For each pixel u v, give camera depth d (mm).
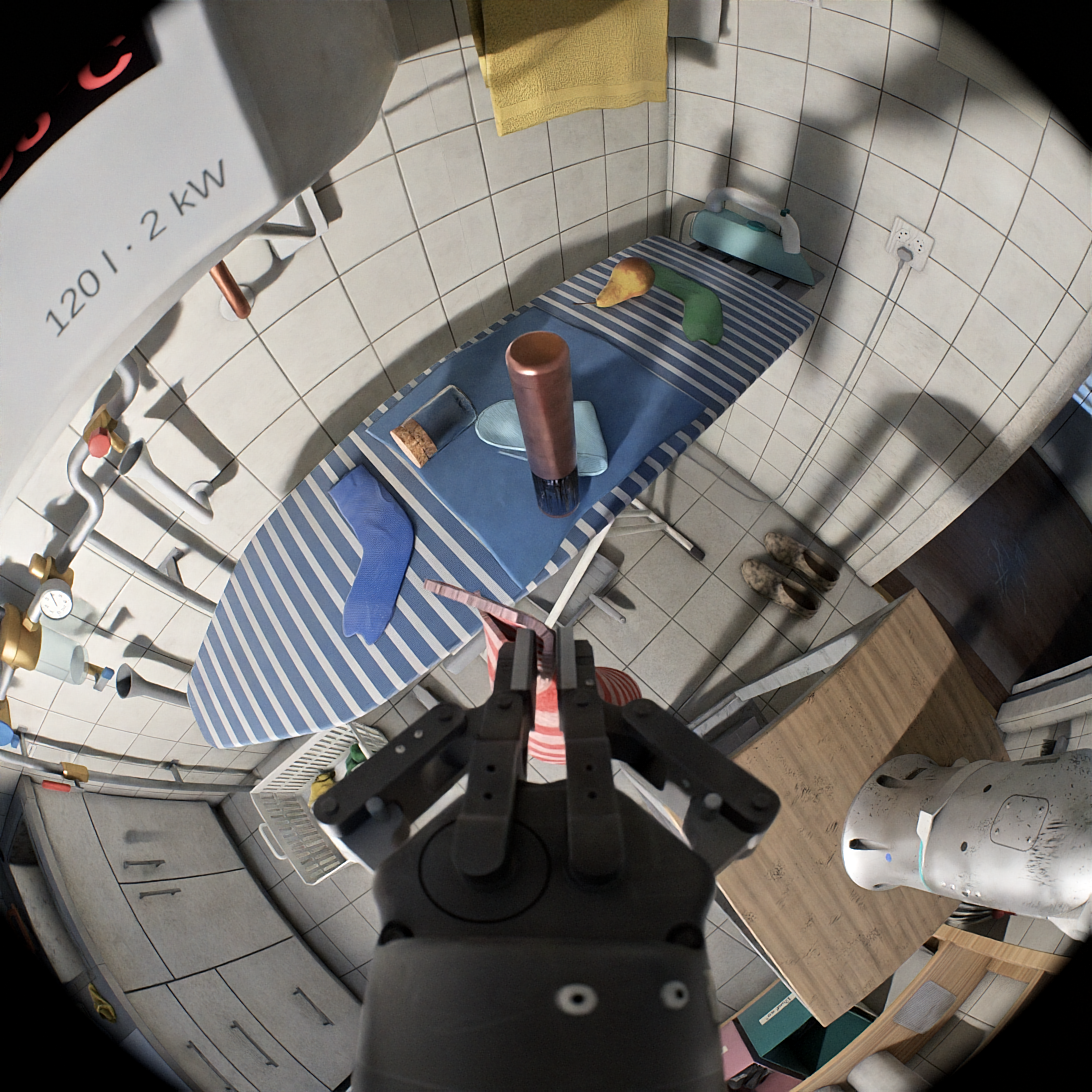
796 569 1371
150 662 682
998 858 129
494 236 712
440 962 51
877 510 1113
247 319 500
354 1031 651
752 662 1281
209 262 113
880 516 1116
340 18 70
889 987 535
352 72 98
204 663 496
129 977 262
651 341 651
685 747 119
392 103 393
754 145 630
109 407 343
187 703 723
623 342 654
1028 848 107
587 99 341
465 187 592
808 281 713
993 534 1328
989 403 610
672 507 1523
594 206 806
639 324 670
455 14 303
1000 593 1222
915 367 735
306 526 569
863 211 574
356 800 104
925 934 240
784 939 290
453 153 525
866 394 905
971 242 423
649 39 294
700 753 117
